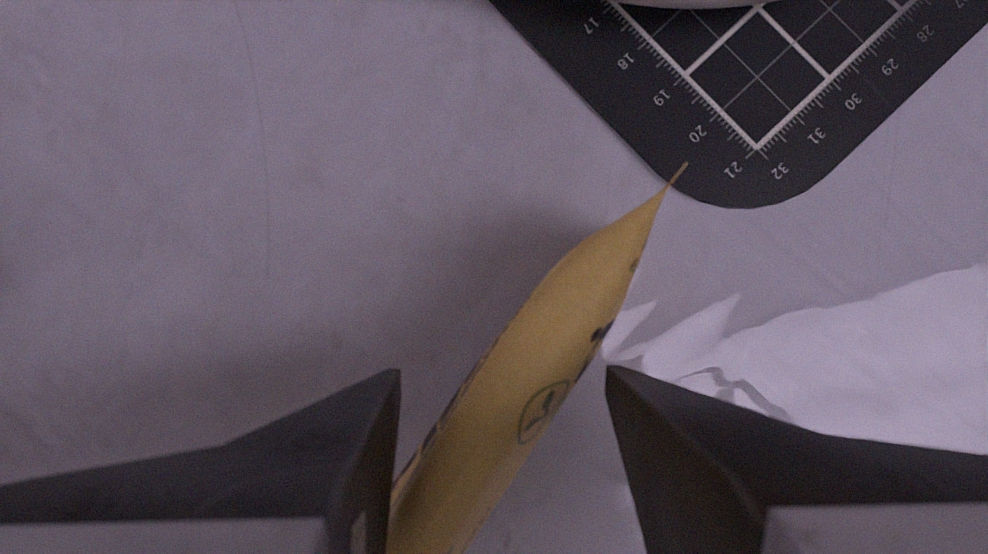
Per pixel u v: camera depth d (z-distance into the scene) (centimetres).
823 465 6.5
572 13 15.8
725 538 6.4
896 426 15.3
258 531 5.2
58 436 15.6
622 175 15.8
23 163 16.0
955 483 6.2
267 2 16.2
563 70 15.7
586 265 9.8
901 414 15.3
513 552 15.2
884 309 15.5
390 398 10.0
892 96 15.5
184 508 5.9
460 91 16.0
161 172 16.0
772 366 15.4
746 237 15.7
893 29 15.6
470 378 10.7
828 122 15.5
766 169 15.4
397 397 11.0
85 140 16.1
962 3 15.7
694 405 8.9
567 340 9.7
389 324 15.6
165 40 16.2
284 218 15.9
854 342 15.5
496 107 16.0
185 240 15.8
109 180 16.0
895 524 5.3
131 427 15.6
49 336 15.7
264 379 15.6
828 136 15.5
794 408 15.4
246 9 16.2
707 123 15.5
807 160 15.4
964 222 15.6
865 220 15.6
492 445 9.6
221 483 6.2
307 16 16.2
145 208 15.9
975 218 15.6
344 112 16.0
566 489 15.3
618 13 15.8
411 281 15.7
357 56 16.1
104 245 15.9
